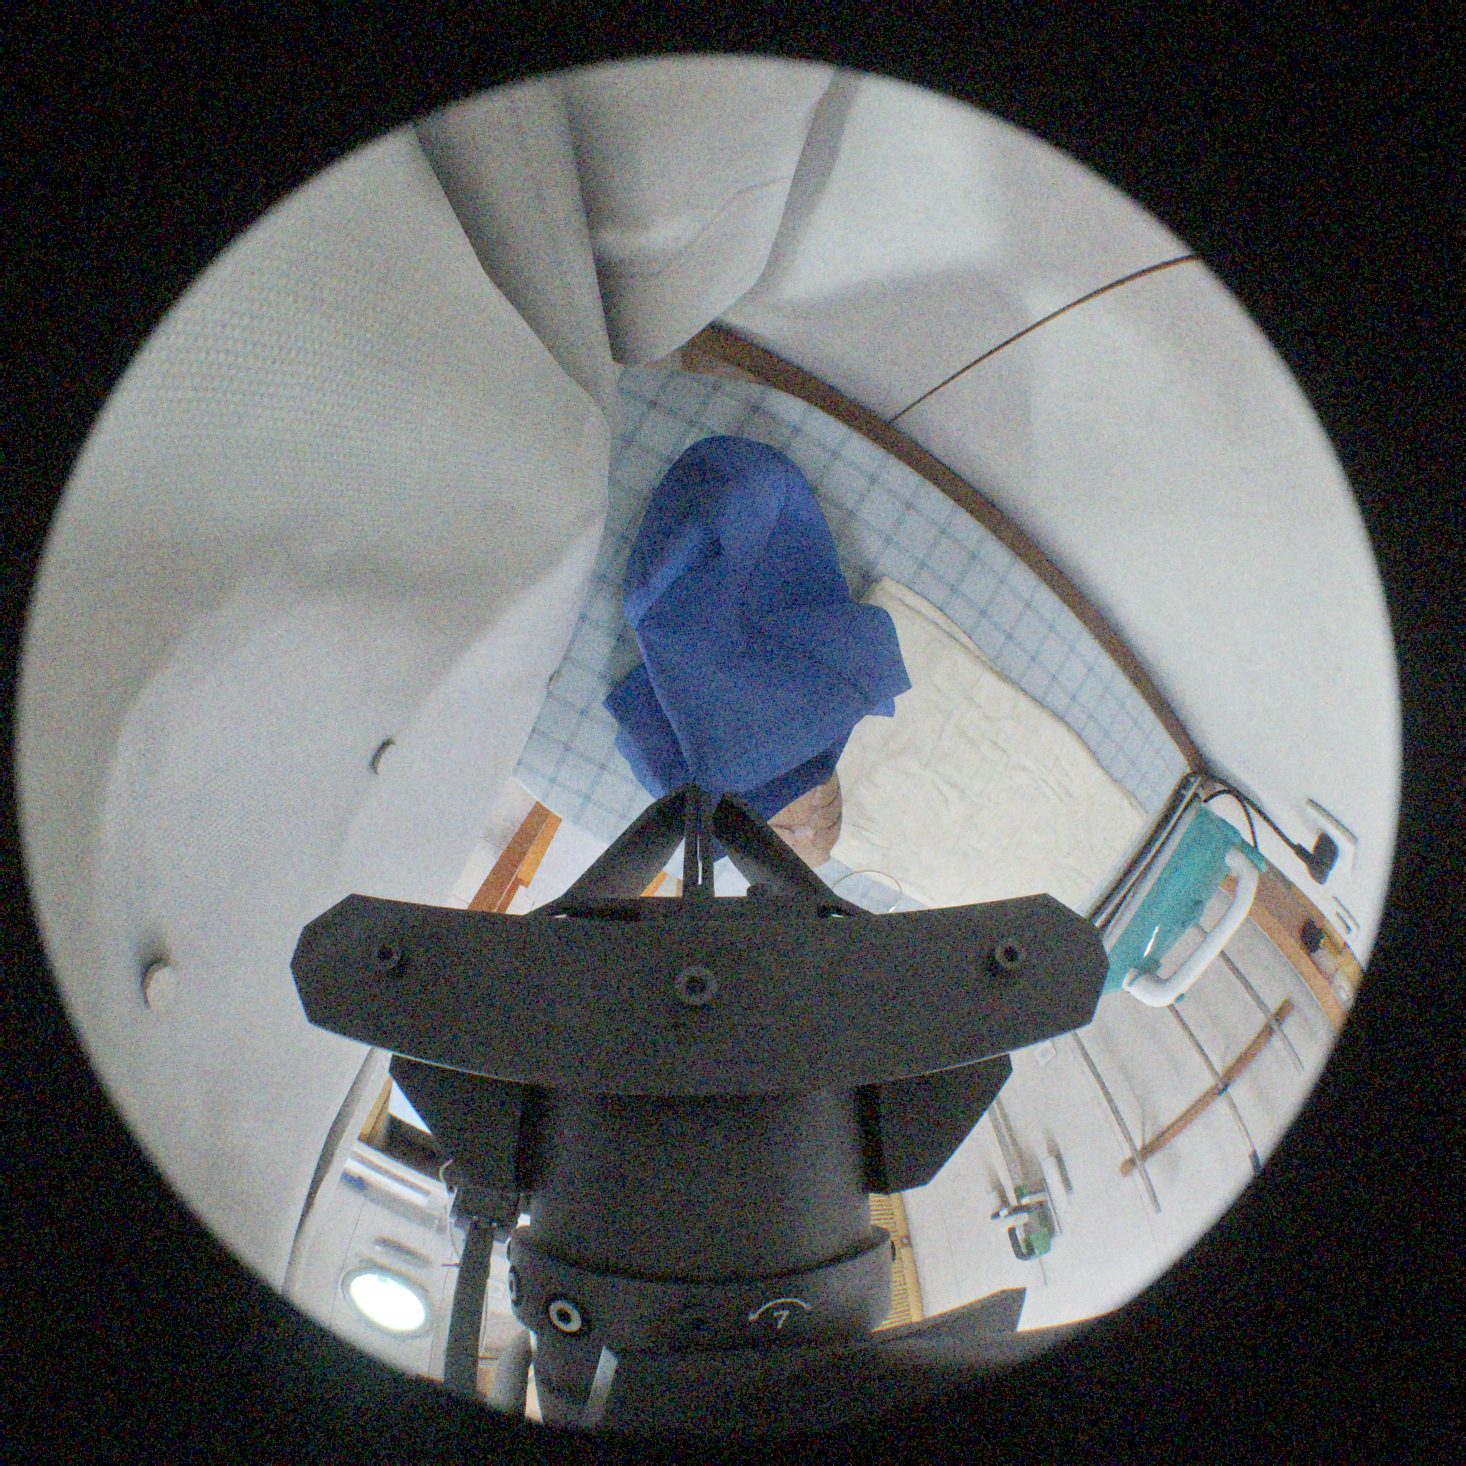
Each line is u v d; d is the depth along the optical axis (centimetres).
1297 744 16.0
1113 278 5.6
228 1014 6.2
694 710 14.0
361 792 12.1
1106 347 9.3
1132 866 40.8
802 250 14.4
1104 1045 109.4
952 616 31.6
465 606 12.4
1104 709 33.6
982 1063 6.6
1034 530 30.2
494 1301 75.7
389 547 6.9
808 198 10.2
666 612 17.9
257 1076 7.4
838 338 21.7
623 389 26.5
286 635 6.4
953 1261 91.9
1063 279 7.5
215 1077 5.2
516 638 17.3
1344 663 7.0
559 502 11.8
